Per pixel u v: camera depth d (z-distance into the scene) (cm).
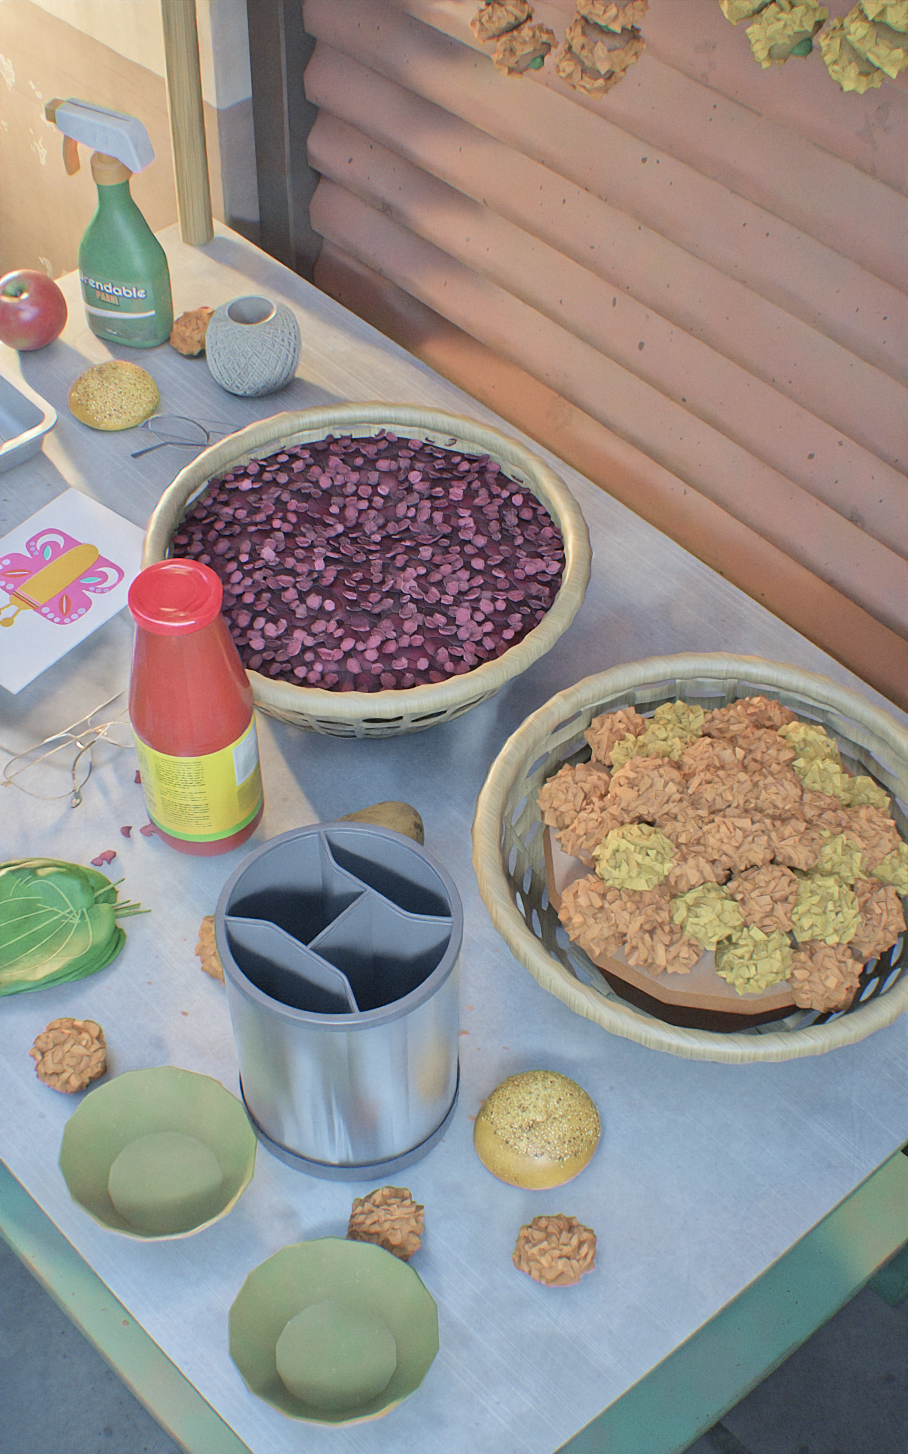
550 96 142.9
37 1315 169.5
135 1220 105.8
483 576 129.1
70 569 140.2
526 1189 107.9
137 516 144.3
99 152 144.6
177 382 155.0
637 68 133.3
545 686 133.3
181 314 161.2
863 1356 167.6
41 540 142.3
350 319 160.7
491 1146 107.1
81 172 196.5
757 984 106.0
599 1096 112.0
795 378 137.0
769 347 137.8
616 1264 104.7
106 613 137.0
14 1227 154.2
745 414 144.2
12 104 200.8
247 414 152.3
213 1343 101.2
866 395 133.2
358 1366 100.2
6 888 119.7
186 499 132.2
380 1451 97.2
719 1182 108.2
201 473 133.5
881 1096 112.0
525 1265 102.1
